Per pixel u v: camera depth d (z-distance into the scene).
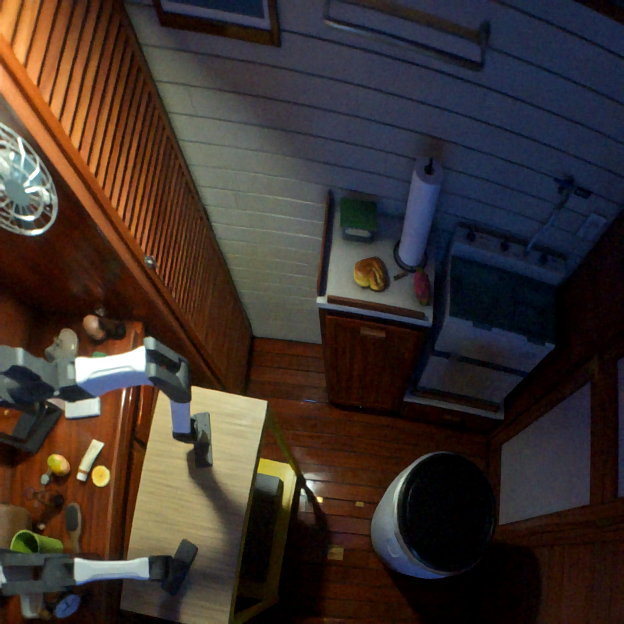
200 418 0.969
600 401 1.064
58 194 0.563
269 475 1.624
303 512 1.899
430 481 1.019
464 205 1.019
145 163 0.730
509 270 1.146
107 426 0.948
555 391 1.338
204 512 0.982
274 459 1.868
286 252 1.268
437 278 1.350
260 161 0.921
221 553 0.990
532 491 1.526
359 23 0.618
